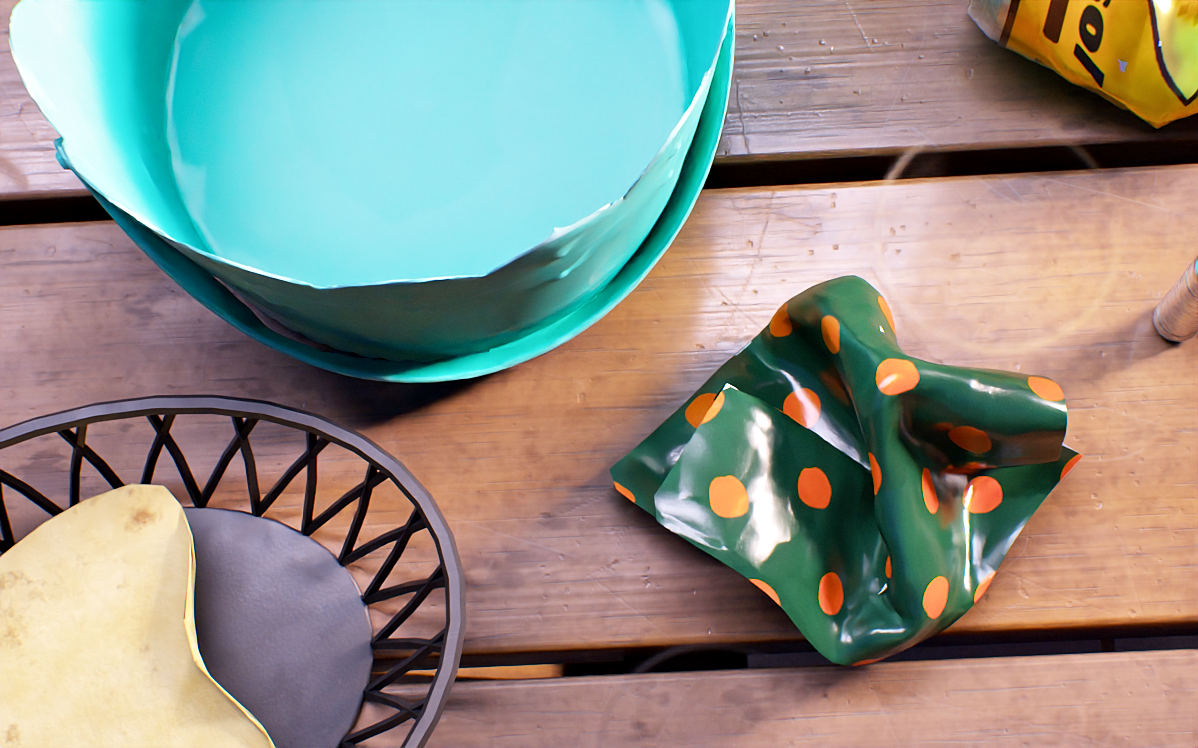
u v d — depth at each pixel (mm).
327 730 691
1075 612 692
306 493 691
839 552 674
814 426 704
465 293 619
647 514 704
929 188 722
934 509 669
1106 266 714
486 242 722
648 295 718
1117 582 693
